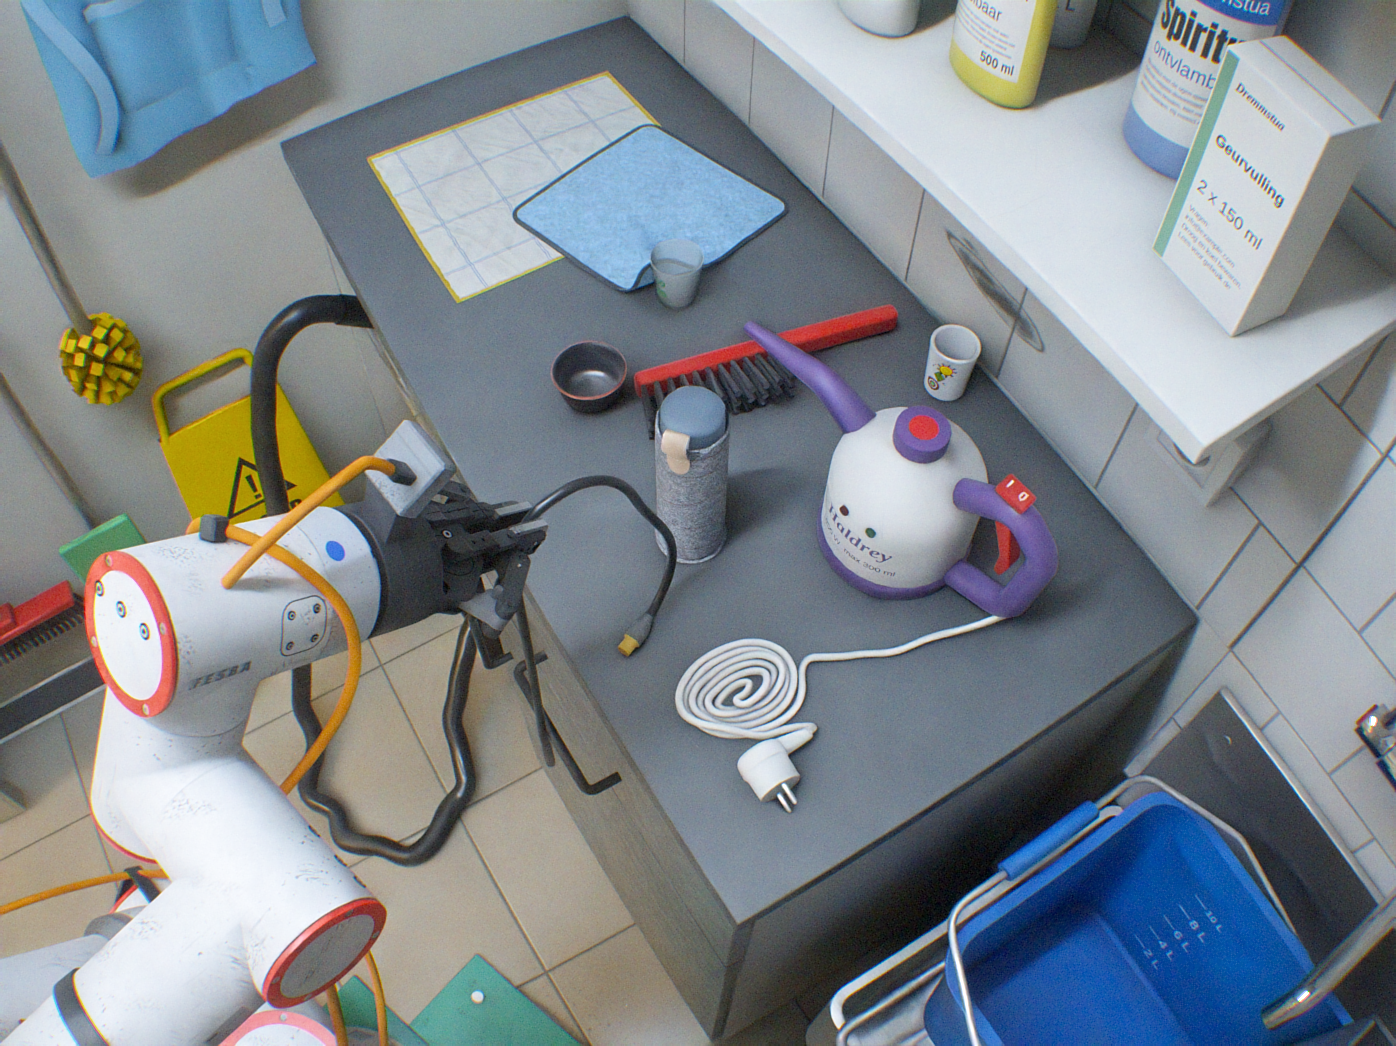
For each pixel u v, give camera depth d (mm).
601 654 941
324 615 549
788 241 1201
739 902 833
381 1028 784
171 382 1467
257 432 1364
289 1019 733
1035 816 1457
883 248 1175
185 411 1536
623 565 987
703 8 1257
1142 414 926
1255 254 541
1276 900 891
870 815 872
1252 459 821
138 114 1095
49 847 1694
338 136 1297
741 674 929
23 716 1783
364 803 1777
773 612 966
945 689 930
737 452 1052
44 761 1778
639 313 1141
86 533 1491
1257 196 522
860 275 1177
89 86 1021
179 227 1300
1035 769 1087
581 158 1269
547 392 1085
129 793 522
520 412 1072
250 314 1479
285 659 537
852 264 1185
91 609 498
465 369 1099
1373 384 679
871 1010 1087
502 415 1070
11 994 611
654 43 1400
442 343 1116
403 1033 925
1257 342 585
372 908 520
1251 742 957
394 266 1174
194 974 472
